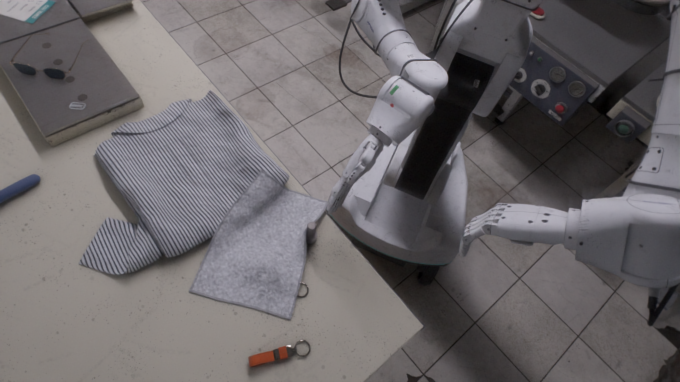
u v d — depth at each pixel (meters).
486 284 1.912
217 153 1.005
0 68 1.083
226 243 0.900
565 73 1.571
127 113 1.050
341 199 0.885
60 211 0.903
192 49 2.458
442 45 1.026
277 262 0.881
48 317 0.792
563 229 0.538
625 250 0.507
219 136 1.032
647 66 2.375
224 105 1.042
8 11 1.120
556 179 2.283
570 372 1.753
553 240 0.544
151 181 0.934
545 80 1.653
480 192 2.176
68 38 1.098
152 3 2.623
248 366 0.790
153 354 0.781
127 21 1.229
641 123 1.450
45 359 0.755
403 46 0.908
